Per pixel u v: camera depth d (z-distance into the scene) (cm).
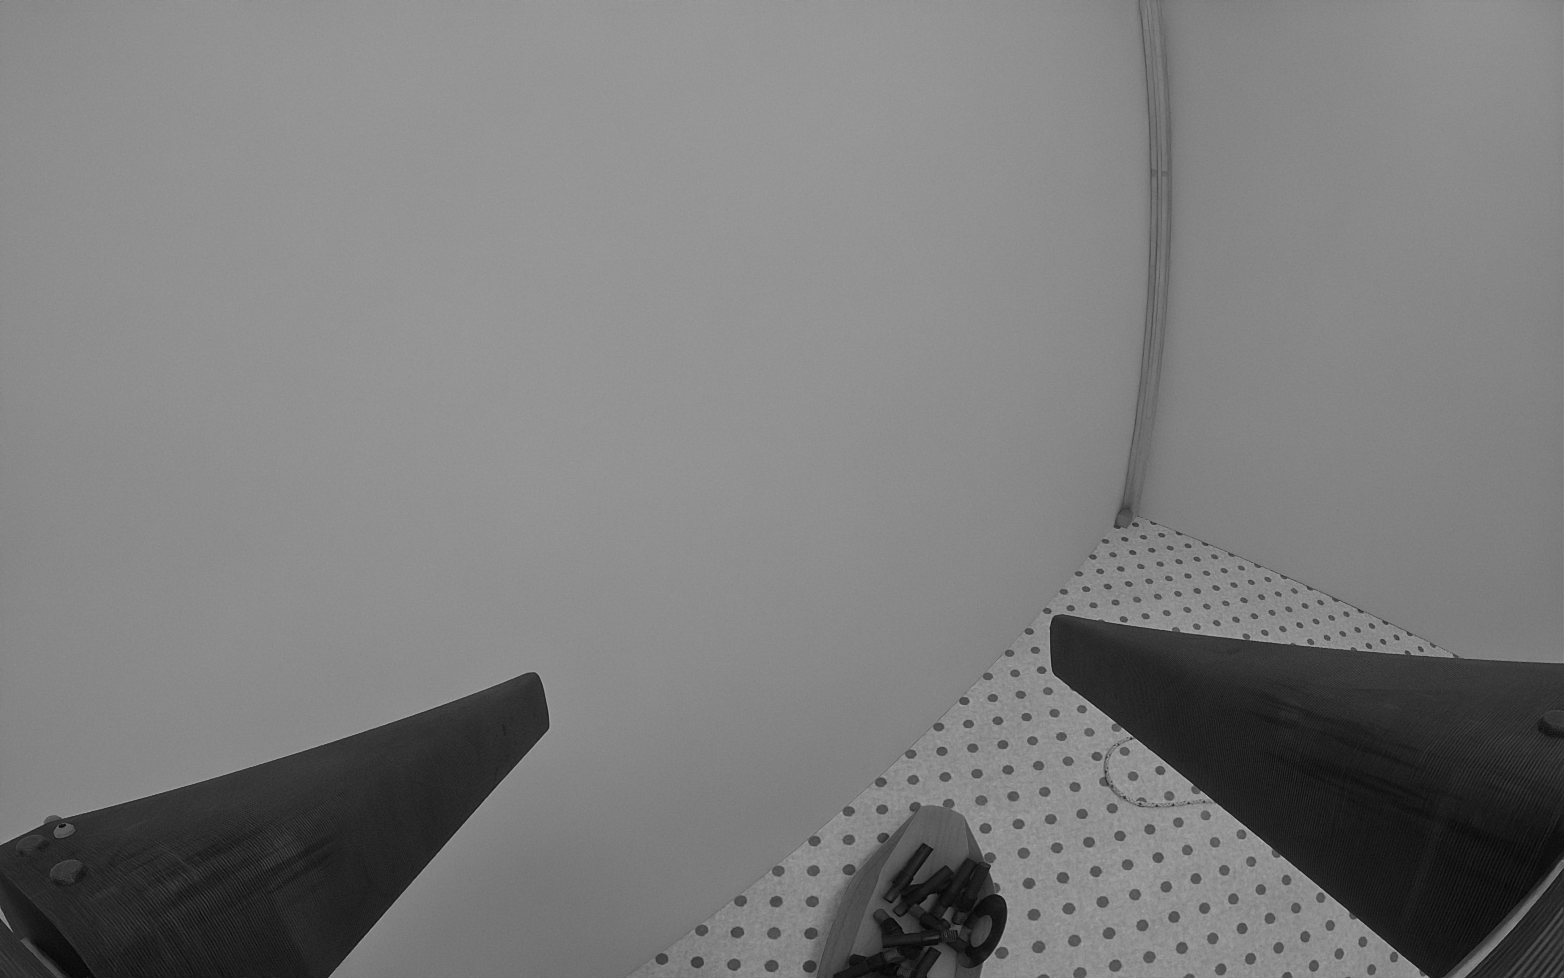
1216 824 39.8
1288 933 29.2
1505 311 27.8
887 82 26.6
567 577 24.8
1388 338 40.7
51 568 10.2
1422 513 43.2
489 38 15.1
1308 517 56.2
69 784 10.8
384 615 19.8
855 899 41.0
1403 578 47.2
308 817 5.1
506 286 19.2
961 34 28.5
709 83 20.9
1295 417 53.5
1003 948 36.5
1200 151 48.5
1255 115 41.5
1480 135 22.4
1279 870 34.0
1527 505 31.0
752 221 24.8
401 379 17.8
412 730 8.2
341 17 11.6
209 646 15.1
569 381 22.1
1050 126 37.4
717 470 28.3
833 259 28.5
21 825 8.7
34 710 9.7
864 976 36.7
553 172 18.7
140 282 10.6
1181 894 35.8
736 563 31.1
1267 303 50.9
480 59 15.2
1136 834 41.6
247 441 14.7
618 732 29.6
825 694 40.9
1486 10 14.1
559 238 19.8
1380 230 36.7
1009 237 37.9
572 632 25.9
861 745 47.3
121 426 11.4
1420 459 41.8
